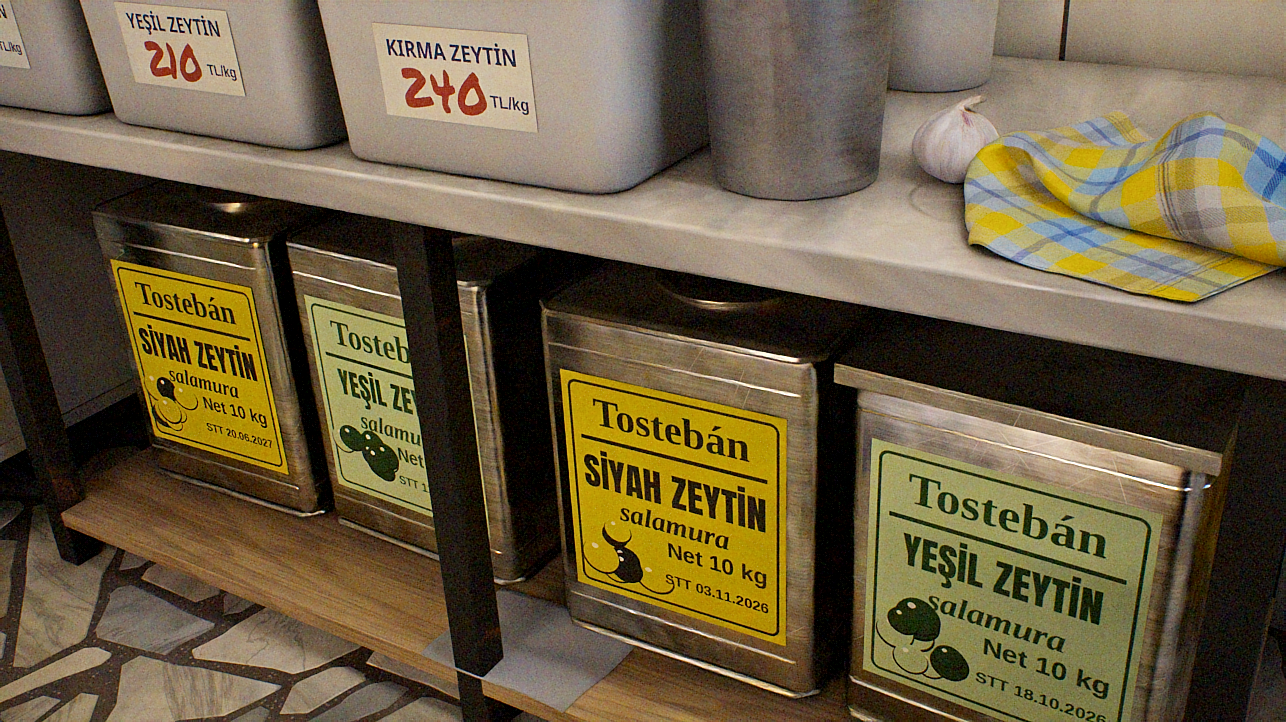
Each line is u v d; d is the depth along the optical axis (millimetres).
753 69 704
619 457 964
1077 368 805
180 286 1185
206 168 902
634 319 914
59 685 1136
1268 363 569
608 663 1023
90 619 1222
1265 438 604
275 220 1149
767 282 693
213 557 1189
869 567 888
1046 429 760
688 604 991
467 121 781
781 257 681
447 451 922
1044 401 768
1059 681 835
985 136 730
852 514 884
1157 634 780
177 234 1157
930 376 805
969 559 837
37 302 1309
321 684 1120
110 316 1391
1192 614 804
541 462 1115
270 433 1211
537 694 993
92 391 1389
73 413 1373
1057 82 953
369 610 1104
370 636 1074
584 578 1039
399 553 1181
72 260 1336
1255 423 604
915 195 735
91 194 1341
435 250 859
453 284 883
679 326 898
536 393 1087
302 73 850
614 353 924
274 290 1135
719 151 753
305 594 1129
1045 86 944
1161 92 914
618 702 983
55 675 1148
